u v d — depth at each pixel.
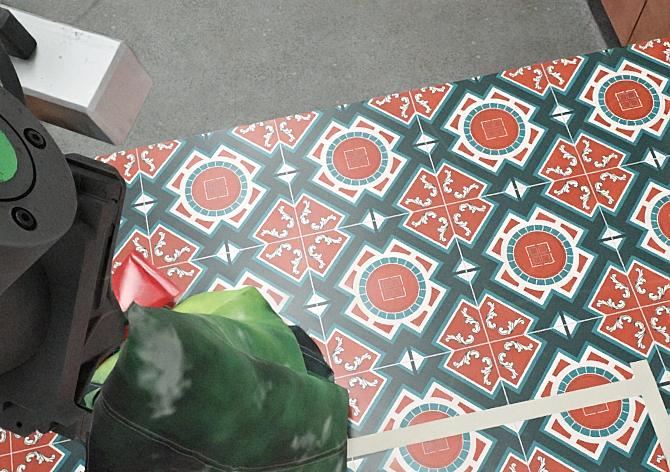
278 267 0.702
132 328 0.396
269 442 0.513
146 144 1.722
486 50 1.796
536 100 0.765
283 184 0.736
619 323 0.672
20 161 0.194
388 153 0.746
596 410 0.644
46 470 0.637
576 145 0.743
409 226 0.715
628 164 0.734
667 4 1.443
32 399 0.293
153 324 0.406
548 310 0.679
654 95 0.763
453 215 0.718
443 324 0.677
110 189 0.283
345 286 0.693
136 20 1.860
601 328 0.671
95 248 0.281
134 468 0.483
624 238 0.704
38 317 0.278
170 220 0.724
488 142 0.748
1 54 0.219
